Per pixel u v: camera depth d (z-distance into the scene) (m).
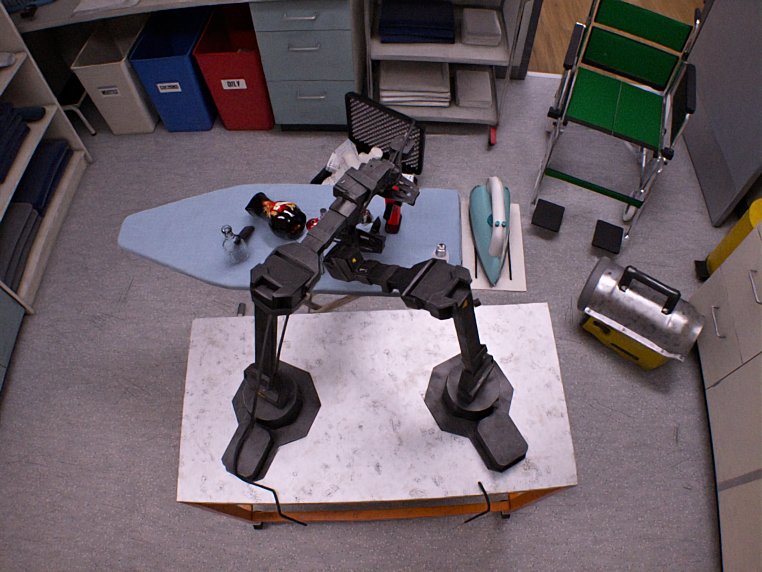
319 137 2.738
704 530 1.795
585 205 2.517
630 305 1.910
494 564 1.789
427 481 1.175
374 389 1.279
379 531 1.855
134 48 2.397
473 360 1.059
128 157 2.722
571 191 2.557
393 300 2.290
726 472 1.712
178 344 2.207
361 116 2.398
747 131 2.089
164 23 2.583
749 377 1.639
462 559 1.802
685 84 2.028
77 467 1.952
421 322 1.359
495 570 1.779
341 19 2.055
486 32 2.245
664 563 1.749
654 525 1.822
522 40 2.700
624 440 1.986
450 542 1.832
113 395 2.099
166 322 2.255
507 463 1.138
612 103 2.187
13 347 2.198
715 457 1.805
